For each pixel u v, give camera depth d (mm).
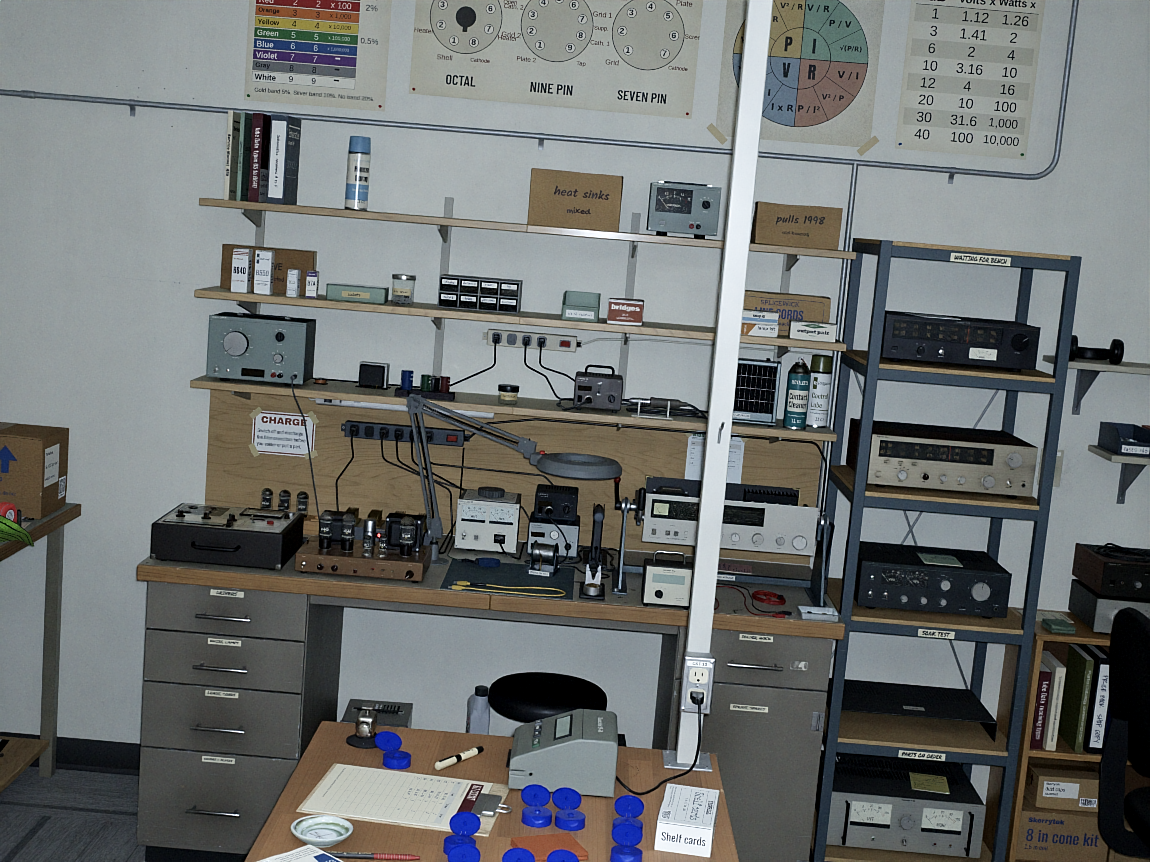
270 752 4117
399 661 4794
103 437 4715
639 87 4537
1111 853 4555
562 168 4579
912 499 4192
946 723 4497
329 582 4025
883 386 4650
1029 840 4539
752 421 4445
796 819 4116
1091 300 4603
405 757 2741
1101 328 4614
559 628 4771
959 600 4307
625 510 4224
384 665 4797
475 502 4467
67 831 4394
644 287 4622
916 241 4589
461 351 4659
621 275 4619
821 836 4325
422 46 4535
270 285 4421
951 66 4510
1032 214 4572
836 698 4269
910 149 4548
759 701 4073
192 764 4126
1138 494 4680
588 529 4698
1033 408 4651
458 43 4531
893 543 4715
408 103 4561
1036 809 4550
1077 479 4678
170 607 4068
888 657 4764
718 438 2779
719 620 4020
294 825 2396
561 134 4565
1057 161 4528
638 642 4772
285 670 4085
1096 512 4690
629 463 4668
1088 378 4551
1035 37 4499
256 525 4127
